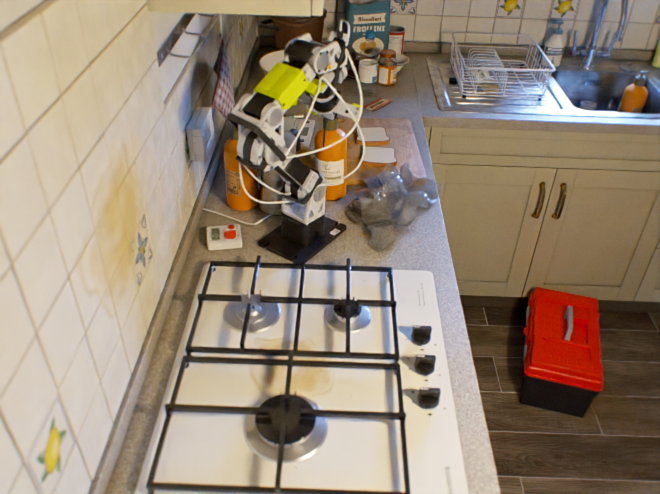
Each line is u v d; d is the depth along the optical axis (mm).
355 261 1385
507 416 2167
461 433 1024
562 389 2101
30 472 703
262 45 2469
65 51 754
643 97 2214
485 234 2317
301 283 1276
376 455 982
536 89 2201
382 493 903
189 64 1385
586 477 1980
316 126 1920
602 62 2434
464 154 2111
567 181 2161
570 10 2362
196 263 1367
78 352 827
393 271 1352
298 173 1286
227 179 1497
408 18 2398
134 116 1019
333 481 943
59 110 745
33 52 676
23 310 674
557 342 2159
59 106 744
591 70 2354
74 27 777
